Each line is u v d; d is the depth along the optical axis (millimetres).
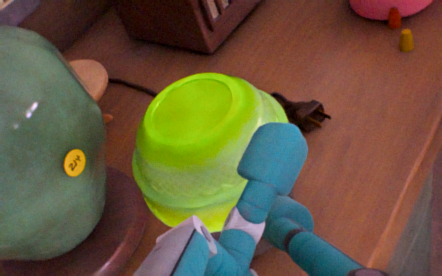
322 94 489
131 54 665
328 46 537
